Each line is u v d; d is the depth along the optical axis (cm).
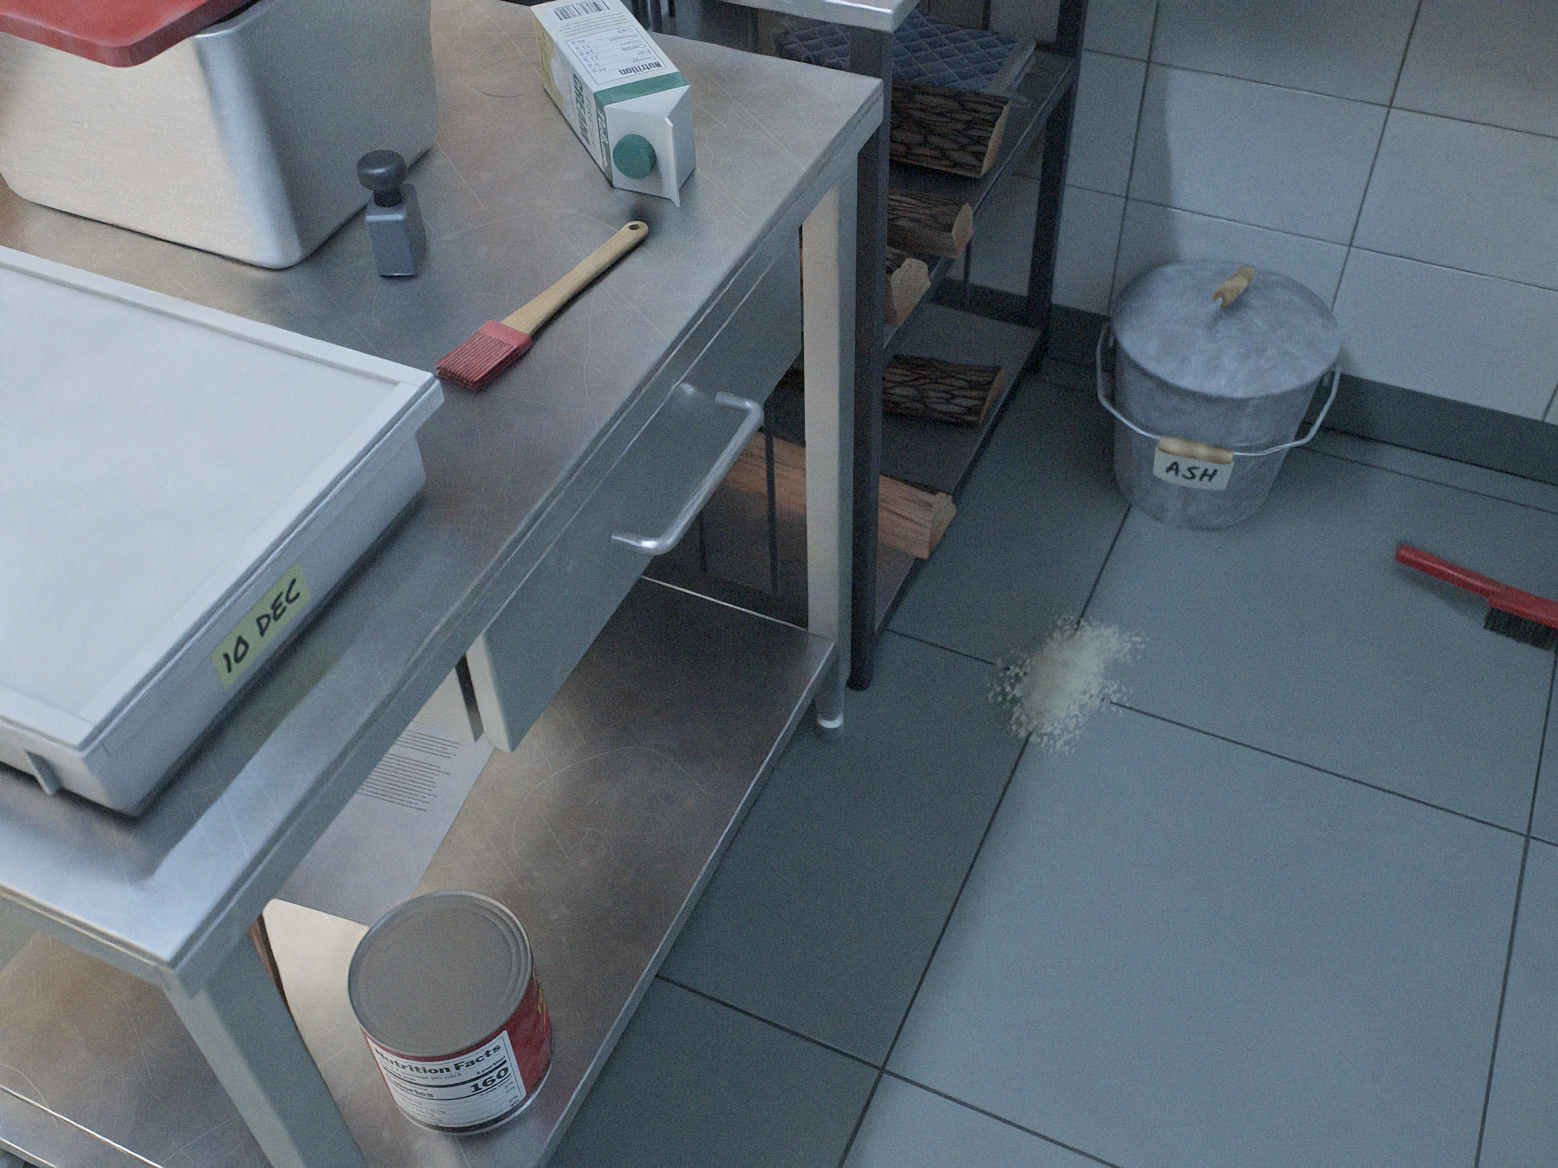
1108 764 186.1
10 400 90.5
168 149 106.1
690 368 110.5
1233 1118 155.5
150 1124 137.1
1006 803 182.6
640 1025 164.2
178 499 84.2
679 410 110.8
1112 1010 163.9
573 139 123.9
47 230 116.8
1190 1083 158.1
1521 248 196.2
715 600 179.0
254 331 93.5
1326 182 201.3
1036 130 191.1
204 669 80.5
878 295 151.8
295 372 91.6
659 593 179.9
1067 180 217.4
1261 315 197.3
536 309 106.8
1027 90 193.8
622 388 102.2
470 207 117.5
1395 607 202.2
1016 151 185.1
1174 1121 155.4
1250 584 205.7
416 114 118.7
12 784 81.1
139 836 78.6
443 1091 129.5
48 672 75.9
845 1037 162.5
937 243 164.3
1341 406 223.1
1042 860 177.0
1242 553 209.7
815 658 172.4
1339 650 197.4
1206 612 202.4
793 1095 158.4
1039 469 222.2
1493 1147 152.9
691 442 114.5
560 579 101.0
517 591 96.0
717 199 117.4
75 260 114.0
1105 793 183.2
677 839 156.3
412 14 113.9
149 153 107.3
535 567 97.3
